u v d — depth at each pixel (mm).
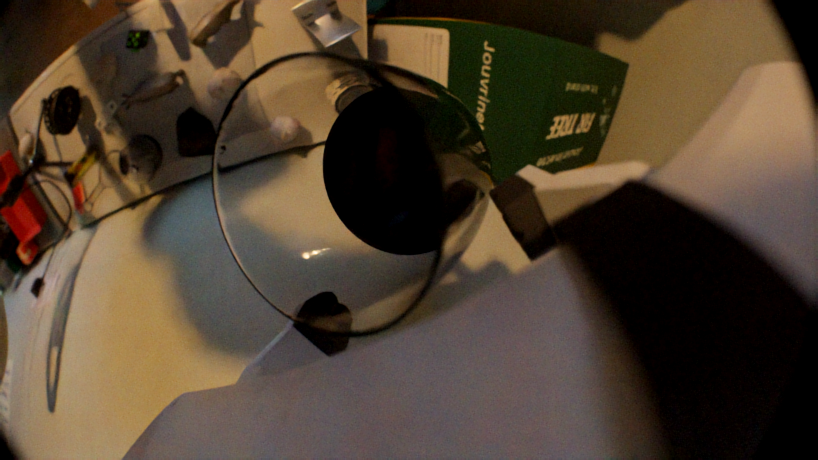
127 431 113
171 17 222
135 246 320
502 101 321
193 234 346
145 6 180
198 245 329
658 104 250
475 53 327
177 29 244
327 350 79
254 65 357
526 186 54
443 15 721
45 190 212
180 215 380
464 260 317
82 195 291
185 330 230
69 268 256
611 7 240
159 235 342
